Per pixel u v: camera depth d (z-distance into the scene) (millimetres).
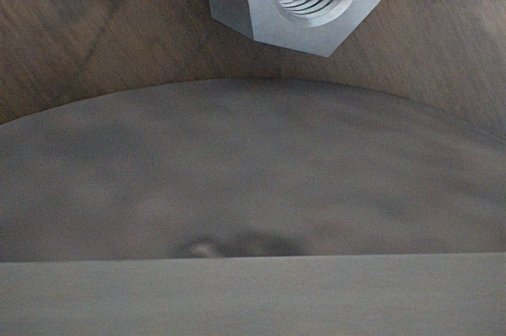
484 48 328
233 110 276
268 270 52
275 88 292
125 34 281
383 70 315
